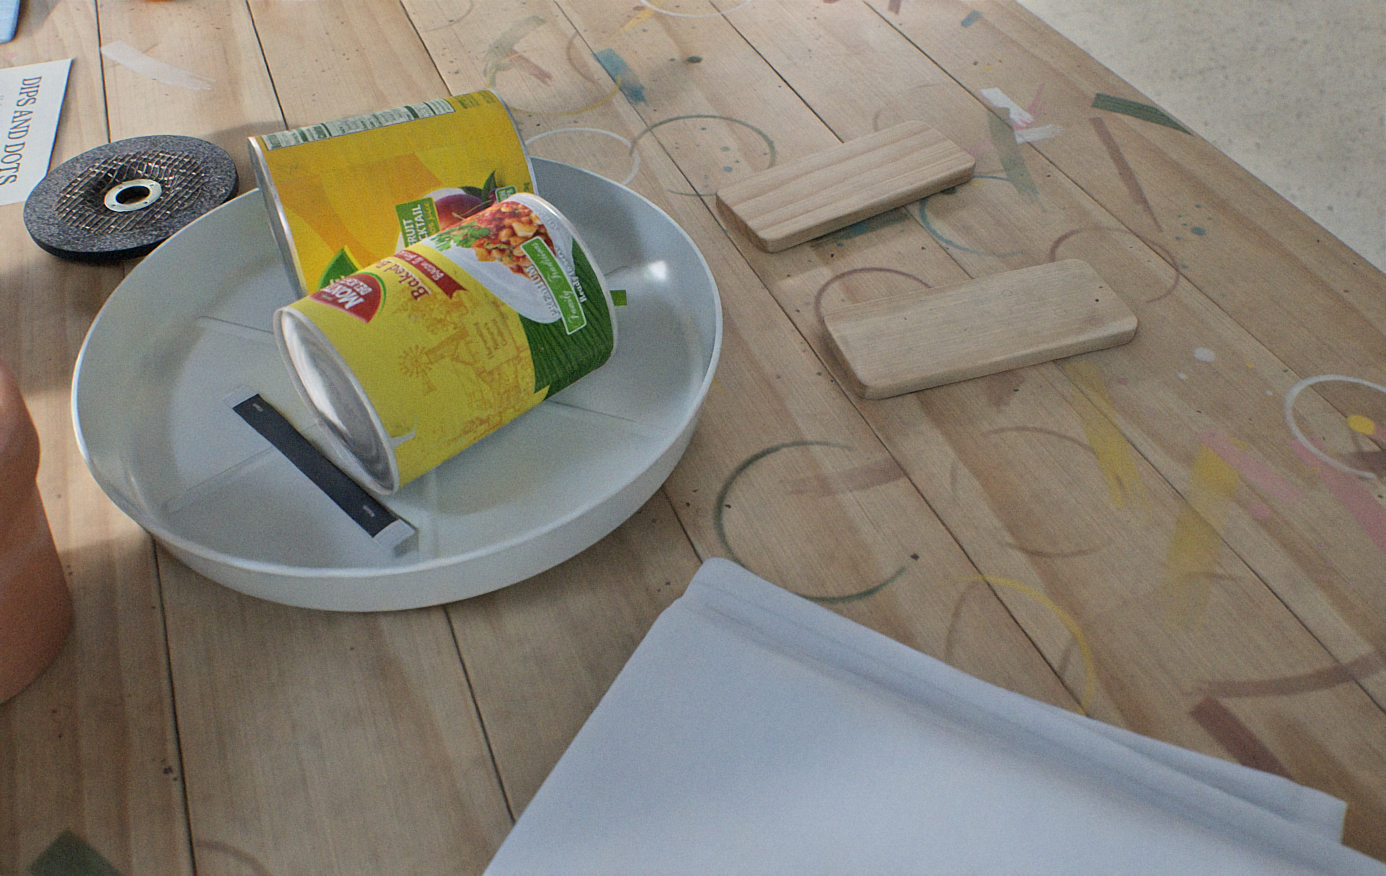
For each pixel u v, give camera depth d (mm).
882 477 434
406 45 675
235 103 628
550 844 306
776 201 548
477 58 664
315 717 362
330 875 327
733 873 290
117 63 661
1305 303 507
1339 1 2415
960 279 519
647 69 656
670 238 497
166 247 482
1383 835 333
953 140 602
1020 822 277
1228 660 377
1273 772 348
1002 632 384
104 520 419
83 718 362
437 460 406
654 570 403
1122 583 399
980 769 288
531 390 418
